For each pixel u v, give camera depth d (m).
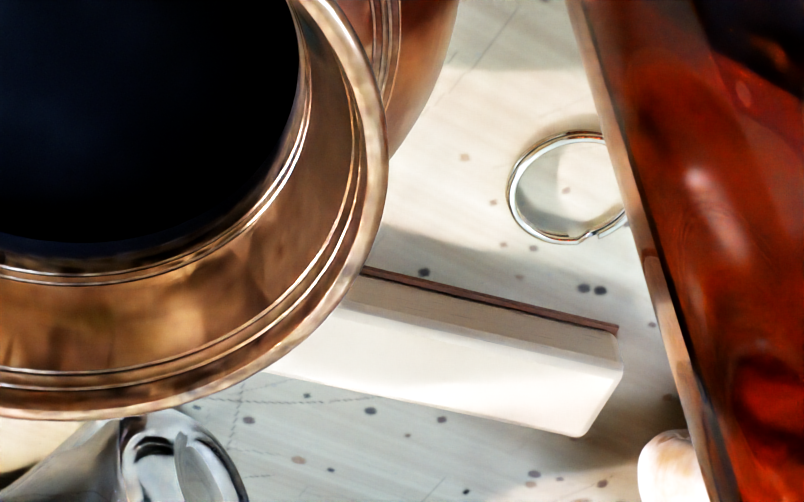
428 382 0.324
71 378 0.210
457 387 0.326
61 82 0.263
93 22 0.262
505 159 0.304
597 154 0.305
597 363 0.326
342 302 0.310
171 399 0.206
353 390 0.326
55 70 0.263
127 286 0.216
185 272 0.215
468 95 0.293
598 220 0.317
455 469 0.369
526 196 0.311
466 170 0.306
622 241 0.322
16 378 0.208
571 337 0.329
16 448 0.353
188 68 0.264
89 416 0.207
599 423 0.361
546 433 0.362
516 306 0.331
